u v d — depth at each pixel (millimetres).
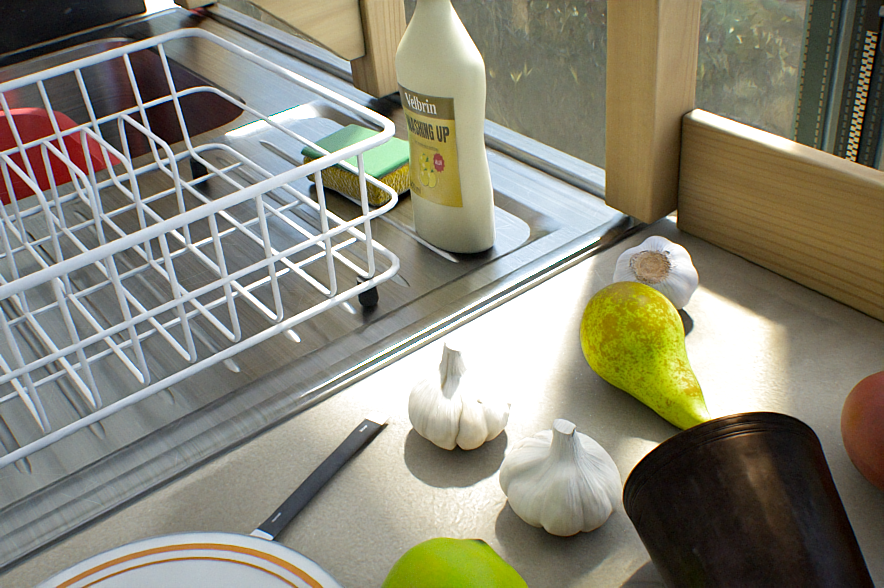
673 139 652
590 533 472
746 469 386
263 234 564
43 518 511
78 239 775
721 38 3613
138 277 715
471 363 527
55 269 491
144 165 864
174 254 697
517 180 773
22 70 1129
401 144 788
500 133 826
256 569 456
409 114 659
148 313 538
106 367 629
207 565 462
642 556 458
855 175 557
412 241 723
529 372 578
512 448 484
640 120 640
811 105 658
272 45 1090
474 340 609
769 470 385
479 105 633
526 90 3972
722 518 378
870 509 468
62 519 509
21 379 627
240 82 1008
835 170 566
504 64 4374
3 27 1153
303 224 760
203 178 795
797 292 619
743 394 544
